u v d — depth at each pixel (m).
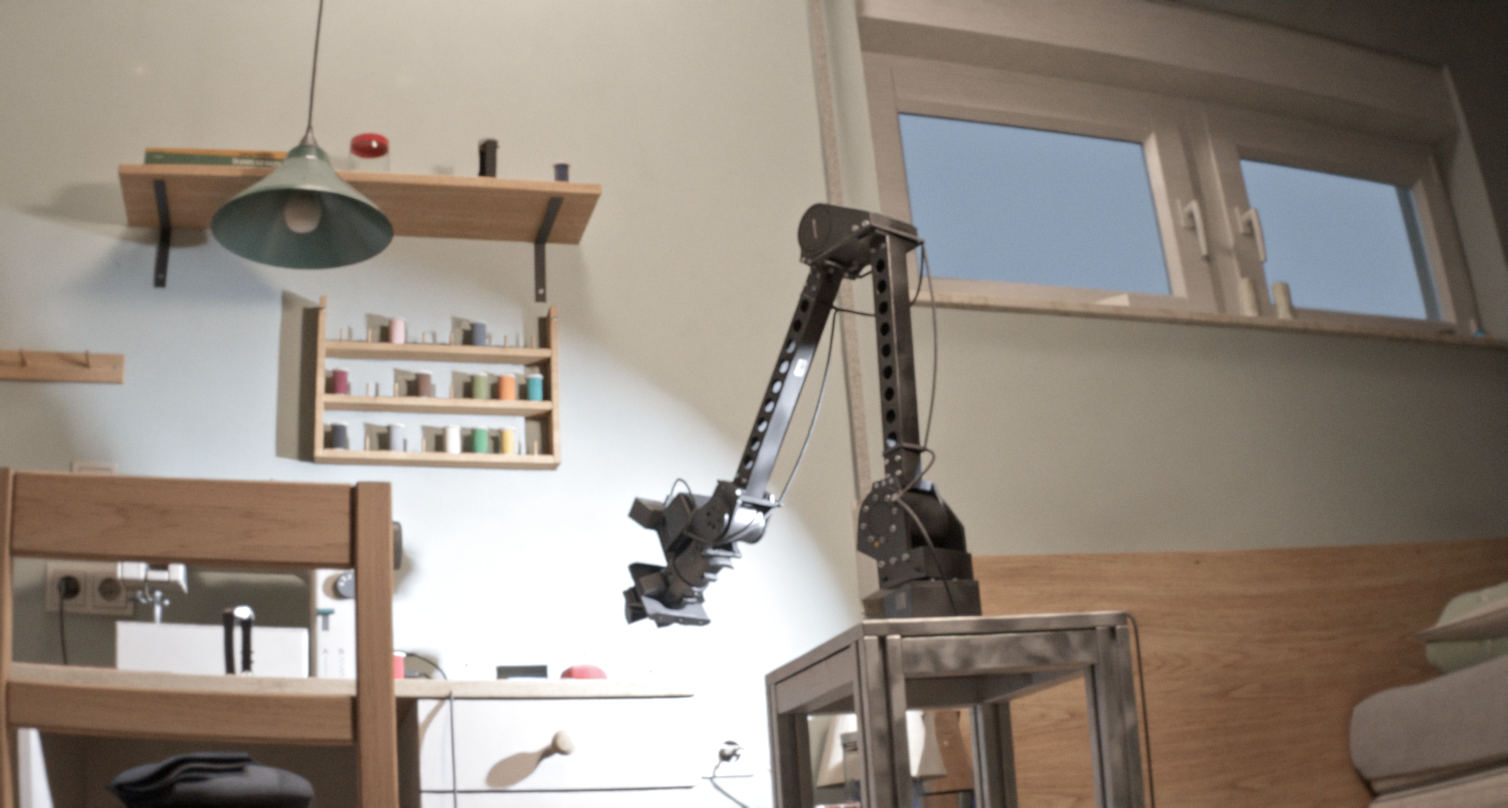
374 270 2.423
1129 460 2.707
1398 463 2.909
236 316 2.329
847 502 2.518
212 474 2.232
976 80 3.080
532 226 2.458
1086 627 1.470
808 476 2.514
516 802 1.709
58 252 2.273
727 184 2.665
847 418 2.572
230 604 2.173
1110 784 1.420
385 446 2.329
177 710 1.183
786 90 2.771
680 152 2.660
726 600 2.400
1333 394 2.914
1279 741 2.553
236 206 2.098
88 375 2.210
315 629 1.919
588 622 2.325
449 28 2.619
